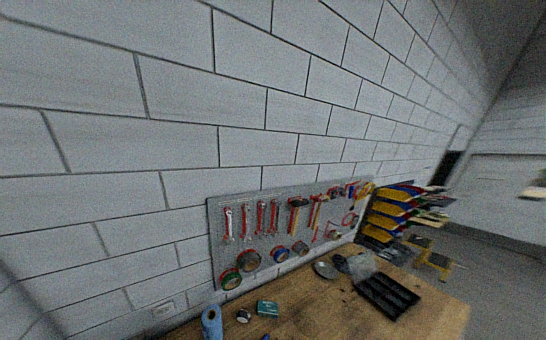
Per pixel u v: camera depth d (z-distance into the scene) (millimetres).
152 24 321
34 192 326
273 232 685
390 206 1231
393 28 668
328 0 484
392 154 1136
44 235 359
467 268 1822
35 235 351
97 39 294
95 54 299
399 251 1613
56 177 334
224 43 393
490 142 2149
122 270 477
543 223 1956
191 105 407
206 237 587
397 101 901
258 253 750
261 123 526
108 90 325
